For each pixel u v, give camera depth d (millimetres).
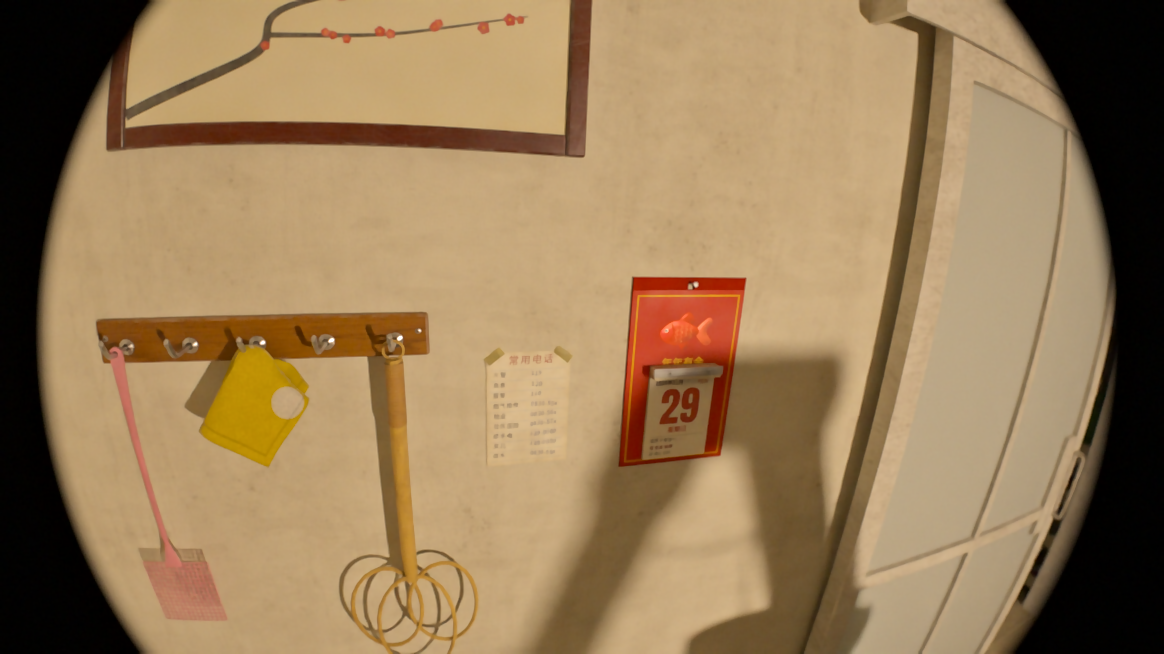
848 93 729
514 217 649
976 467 1029
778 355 830
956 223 804
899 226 827
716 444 843
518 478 762
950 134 728
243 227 564
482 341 685
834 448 932
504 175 631
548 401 736
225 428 533
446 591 734
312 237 590
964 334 887
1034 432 1077
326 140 548
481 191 629
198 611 680
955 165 747
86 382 551
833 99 725
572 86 604
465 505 750
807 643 1110
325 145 559
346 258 608
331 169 574
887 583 1054
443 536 755
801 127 723
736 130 697
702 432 820
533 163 637
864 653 1127
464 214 632
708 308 762
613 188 674
